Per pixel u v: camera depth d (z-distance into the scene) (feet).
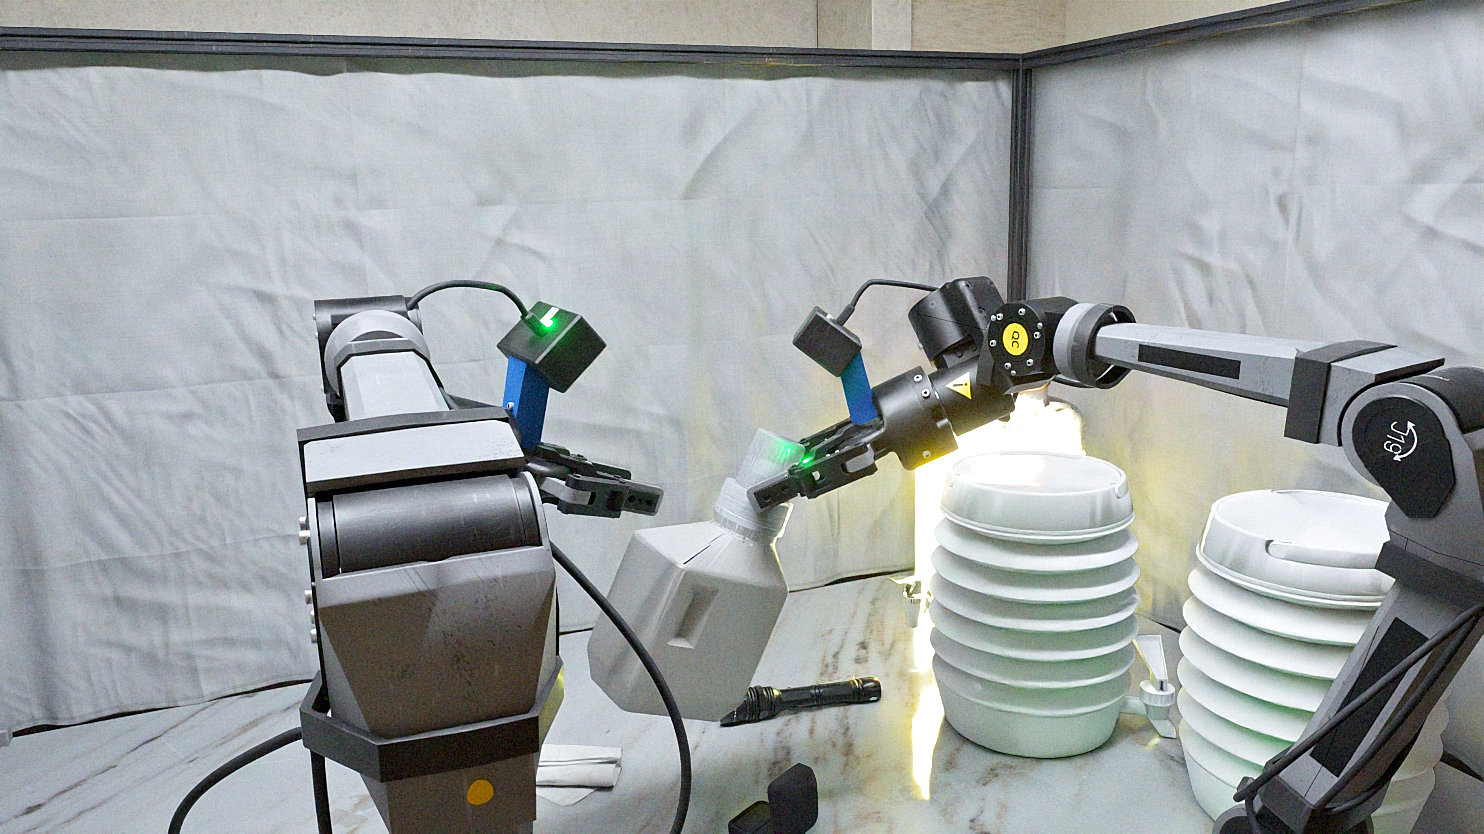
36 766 3.547
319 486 1.287
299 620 4.084
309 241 3.854
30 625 3.753
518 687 1.237
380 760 1.163
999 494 3.293
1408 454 1.822
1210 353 2.175
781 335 4.665
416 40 3.782
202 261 3.734
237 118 3.699
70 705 3.812
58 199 3.542
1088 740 3.422
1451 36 3.113
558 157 4.149
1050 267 4.854
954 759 3.437
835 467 2.650
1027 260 5.053
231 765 1.300
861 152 4.664
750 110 4.422
